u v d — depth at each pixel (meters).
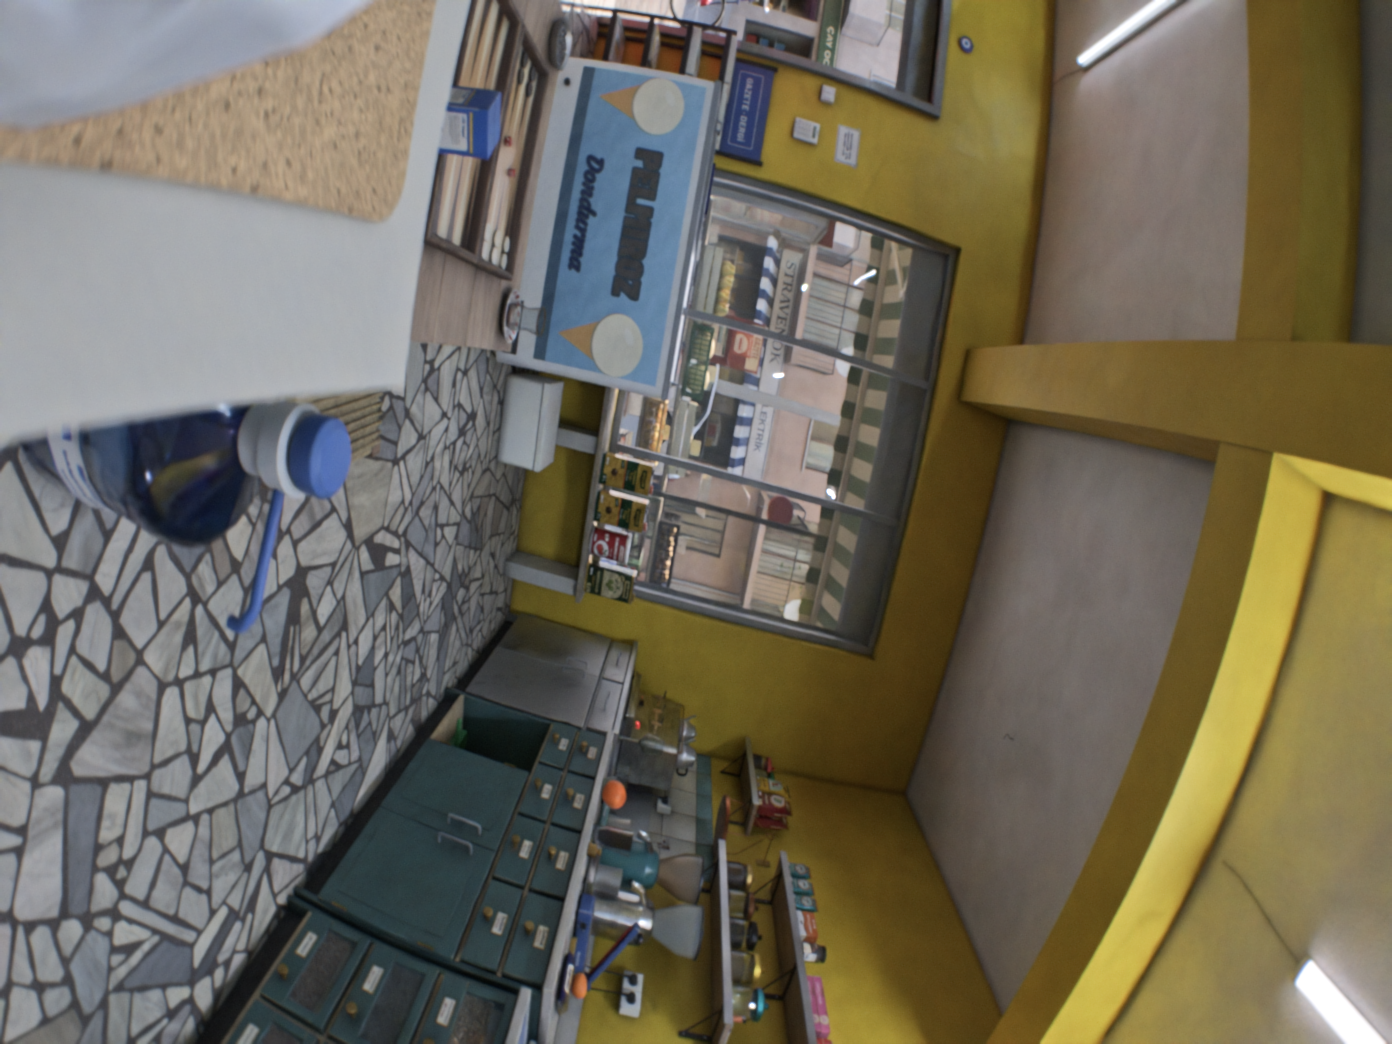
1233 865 1.080
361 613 1.650
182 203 0.144
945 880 2.848
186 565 0.870
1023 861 2.213
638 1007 1.878
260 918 1.162
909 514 3.304
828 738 3.578
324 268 0.241
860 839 3.124
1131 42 1.852
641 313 2.283
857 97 2.819
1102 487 2.160
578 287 2.278
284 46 0.071
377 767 1.884
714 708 3.583
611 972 1.975
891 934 2.454
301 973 1.104
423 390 1.840
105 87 0.059
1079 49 2.330
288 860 1.310
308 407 0.551
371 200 0.261
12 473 0.454
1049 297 2.738
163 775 0.823
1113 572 2.012
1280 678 1.062
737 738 3.614
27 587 0.497
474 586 2.768
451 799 1.880
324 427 0.532
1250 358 1.041
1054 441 2.599
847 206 2.996
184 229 0.148
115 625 0.692
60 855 0.541
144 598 0.761
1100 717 1.933
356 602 1.609
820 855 2.948
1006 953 2.123
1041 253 2.839
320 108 0.199
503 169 0.985
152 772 0.791
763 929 2.405
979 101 2.746
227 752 1.038
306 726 1.384
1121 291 2.085
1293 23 0.714
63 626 0.573
